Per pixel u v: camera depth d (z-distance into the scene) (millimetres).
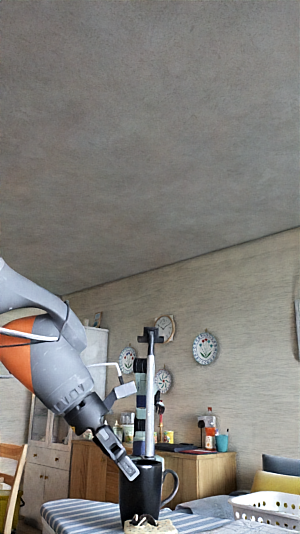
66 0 1330
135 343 3960
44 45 1500
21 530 3849
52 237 3269
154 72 1616
